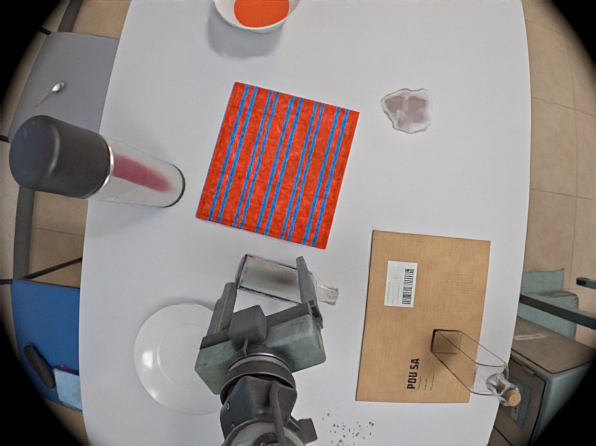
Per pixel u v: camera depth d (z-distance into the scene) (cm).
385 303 46.5
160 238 47.4
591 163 120.9
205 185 47.3
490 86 48.2
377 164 47.7
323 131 47.6
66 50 76.3
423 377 46.0
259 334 26.9
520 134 47.9
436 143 47.8
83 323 46.9
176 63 48.5
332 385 46.4
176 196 45.3
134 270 47.2
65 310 73.5
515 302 46.8
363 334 46.5
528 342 58.0
